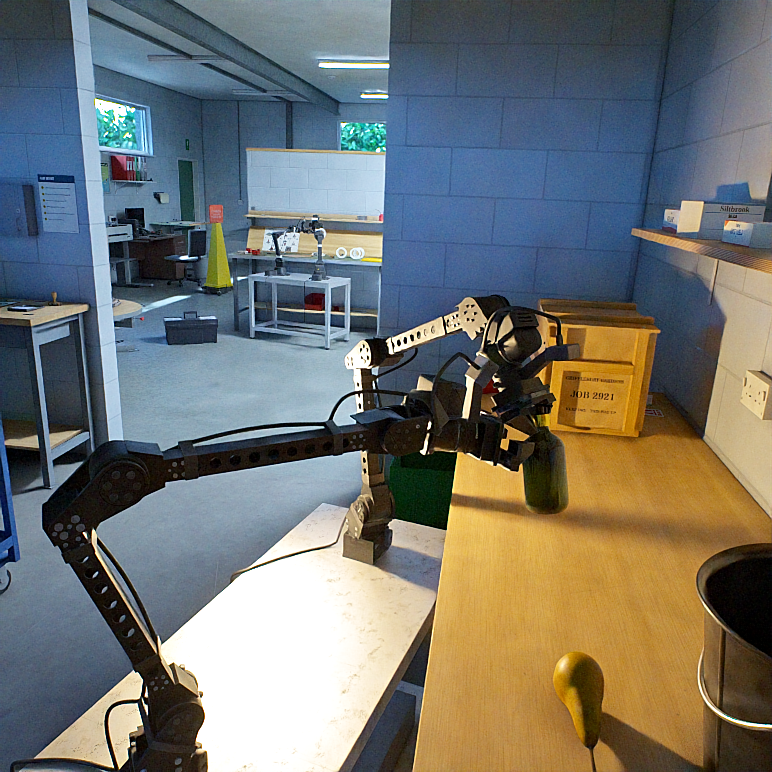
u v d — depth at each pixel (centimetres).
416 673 226.7
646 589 125.0
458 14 300.5
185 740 96.0
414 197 325.9
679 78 268.6
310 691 123.4
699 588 78.8
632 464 184.1
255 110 1305.5
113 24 692.0
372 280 774.7
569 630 112.2
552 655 105.9
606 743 89.2
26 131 346.2
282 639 137.3
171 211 1233.1
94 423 389.4
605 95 300.7
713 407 199.7
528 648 107.3
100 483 80.3
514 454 103.5
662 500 162.6
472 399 105.3
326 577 159.9
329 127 1293.4
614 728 91.8
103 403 384.8
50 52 332.9
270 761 108.1
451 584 124.1
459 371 347.2
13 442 358.4
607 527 148.1
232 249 1391.7
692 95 248.3
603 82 299.3
